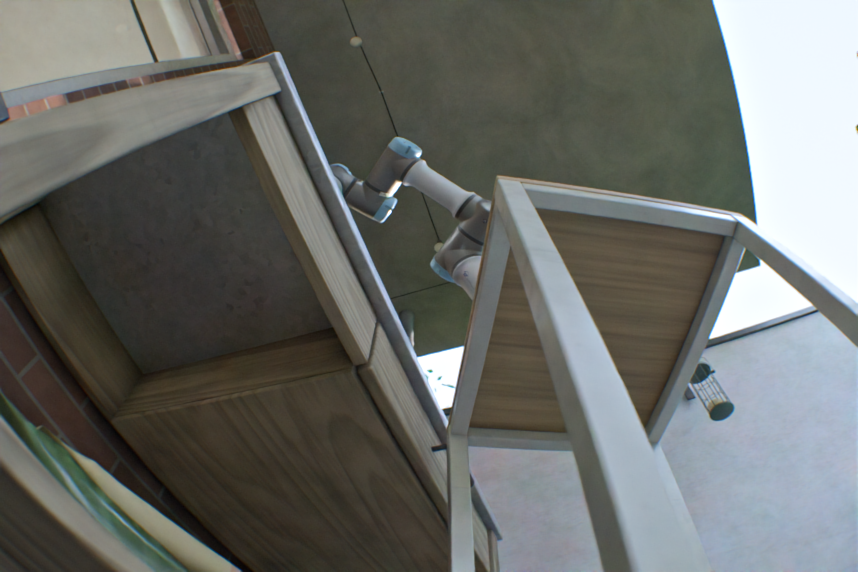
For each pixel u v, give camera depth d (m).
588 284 0.679
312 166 0.682
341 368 0.682
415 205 2.543
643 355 0.732
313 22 2.131
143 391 0.788
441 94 2.292
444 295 2.769
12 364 0.602
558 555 1.421
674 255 0.658
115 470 0.731
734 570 1.148
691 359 0.706
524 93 2.281
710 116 2.290
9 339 0.610
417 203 2.538
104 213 0.711
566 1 2.069
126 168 0.679
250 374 0.738
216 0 1.808
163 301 0.781
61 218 0.714
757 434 1.549
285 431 0.720
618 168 2.435
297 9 2.099
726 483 1.430
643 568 0.157
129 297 0.779
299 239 0.597
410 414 0.775
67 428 0.667
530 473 1.770
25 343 0.639
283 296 0.774
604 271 0.670
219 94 0.452
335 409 0.698
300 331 0.802
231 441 0.734
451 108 2.322
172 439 0.739
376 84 2.271
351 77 2.255
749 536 1.226
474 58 2.210
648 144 2.373
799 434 1.467
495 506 1.680
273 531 0.841
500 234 0.623
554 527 1.524
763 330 1.994
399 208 2.551
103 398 0.733
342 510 0.803
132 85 1.072
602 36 2.139
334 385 0.678
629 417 0.238
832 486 1.234
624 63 2.194
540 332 0.344
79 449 0.674
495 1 2.082
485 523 1.020
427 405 0.866
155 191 0.697
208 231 0.726
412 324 2.709
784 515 1.232
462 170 2.459
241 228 0.724
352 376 0.671
